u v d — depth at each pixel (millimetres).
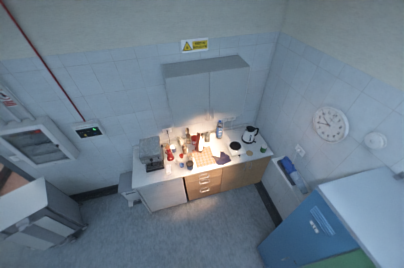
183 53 1622
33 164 1901
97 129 1882
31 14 1179
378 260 718
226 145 2289
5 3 1112
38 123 1608
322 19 1262
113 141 2152
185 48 1592
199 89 1593
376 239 772
